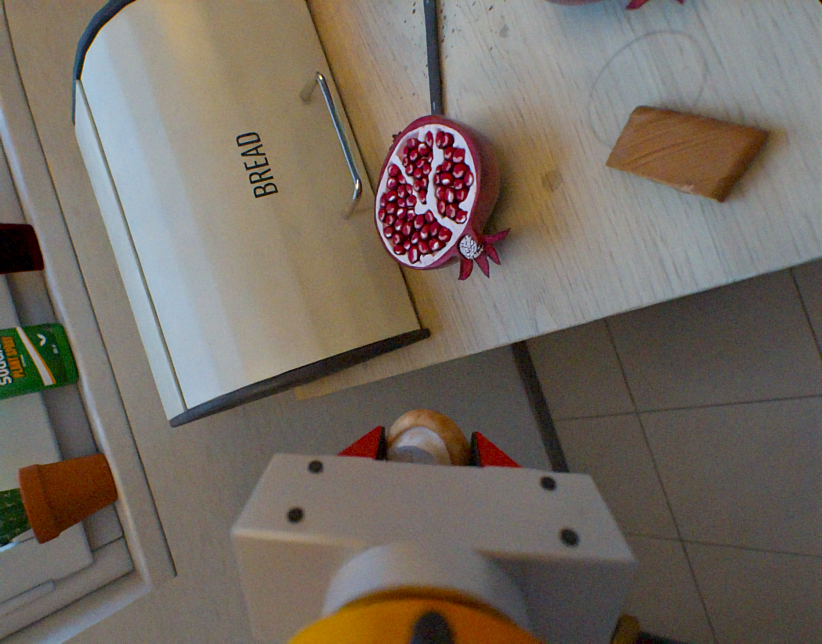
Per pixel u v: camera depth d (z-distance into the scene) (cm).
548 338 105.5
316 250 33.1
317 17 38.4
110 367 46.6
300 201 33.3
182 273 33.8
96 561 50.3
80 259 47.1
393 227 30.6
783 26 17.4
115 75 34.5
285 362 32.0
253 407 56.7
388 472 15.5
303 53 36.2
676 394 86.9
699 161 19.6
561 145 25.2
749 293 74.6
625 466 98.4
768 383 75.5
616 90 22.5
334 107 31.8
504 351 104.2
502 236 24.5
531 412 105.9
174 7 33.2
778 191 18.8
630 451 96.7
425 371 82.3
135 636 42.3
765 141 18.3
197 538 48.2
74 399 52.7
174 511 47.3
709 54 19.5
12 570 43.9
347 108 38.2
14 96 46.6
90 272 47.4
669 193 21.8
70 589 48.2
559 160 25.5
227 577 49.3
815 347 69.9
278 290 32.3
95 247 48.4
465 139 24.4
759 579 83.5
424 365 38.6
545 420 107.1
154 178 34.0
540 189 26.8
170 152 33.2
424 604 9.3
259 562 13.2
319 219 33.6
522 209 28.1
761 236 19.6
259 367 32.2
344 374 48.7
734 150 18.6
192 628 45.7
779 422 75.6
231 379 32.9
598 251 25.1
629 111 22.3
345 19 35.9
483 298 32.1
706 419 84.0
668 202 21.9
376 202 31.1
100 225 49.3
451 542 12.5
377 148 36.6
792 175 18.4
